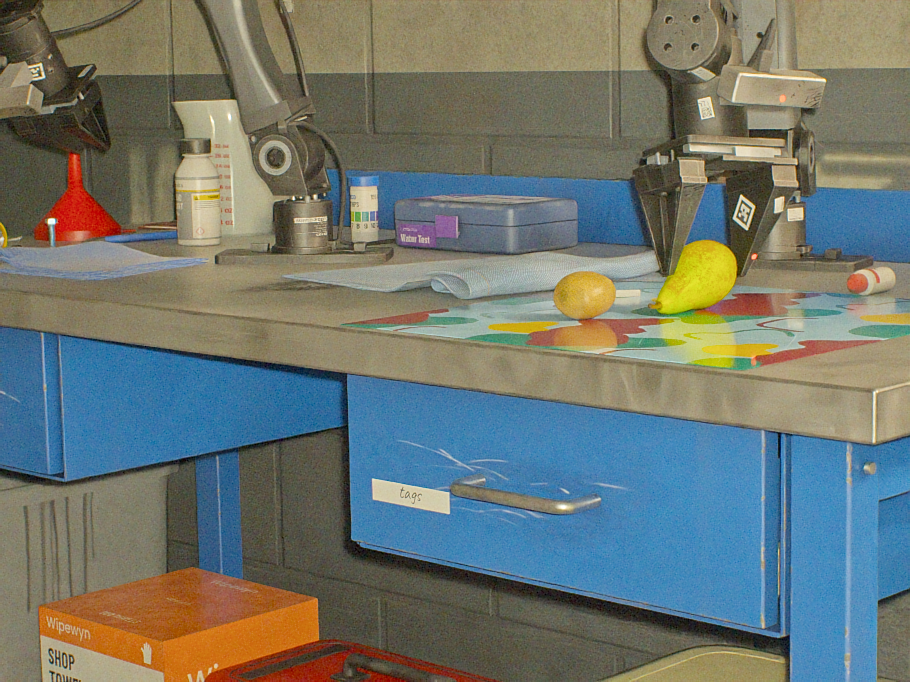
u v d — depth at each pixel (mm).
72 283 2071
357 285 1982
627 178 2367
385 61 2616
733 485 1475
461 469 1662
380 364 1670
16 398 2088
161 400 2152
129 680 2472
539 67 2440
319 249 2224
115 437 2112
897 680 2193
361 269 2117
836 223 2158
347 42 2660
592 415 1559
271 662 2418
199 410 2191
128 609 2560
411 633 2706
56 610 2563
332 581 2802
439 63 2551
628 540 1549
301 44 2720
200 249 2406
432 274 1890
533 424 1602
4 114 2276
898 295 1844
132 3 2381
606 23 2362
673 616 2396
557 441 1587
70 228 2550
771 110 2027
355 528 1758
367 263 2211
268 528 2883
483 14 2491
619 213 2358
